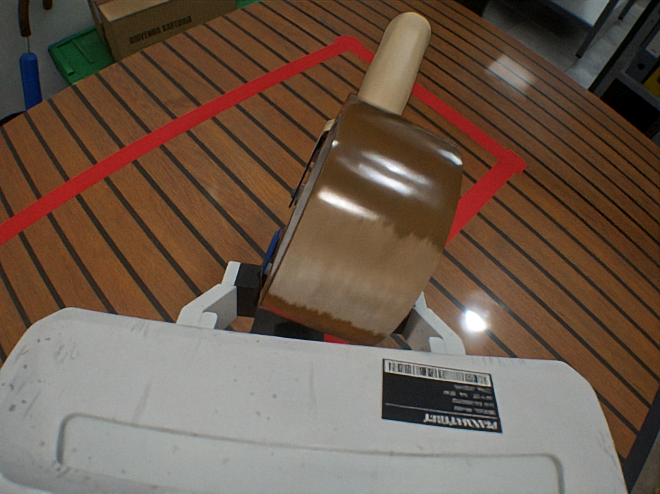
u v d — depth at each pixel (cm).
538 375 13.3
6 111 90.9
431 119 61.8
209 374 11.6
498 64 72.5
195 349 12.2
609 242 54.9
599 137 66.5
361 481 10.0
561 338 46.5
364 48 68.8
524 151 61.3
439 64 69.4
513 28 233.0
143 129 53.9
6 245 43.0
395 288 14.2
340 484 9.8
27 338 11.0
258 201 50.4
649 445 41.1
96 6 73.7
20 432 8.6
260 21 69.5
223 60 62.9
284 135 56.3
